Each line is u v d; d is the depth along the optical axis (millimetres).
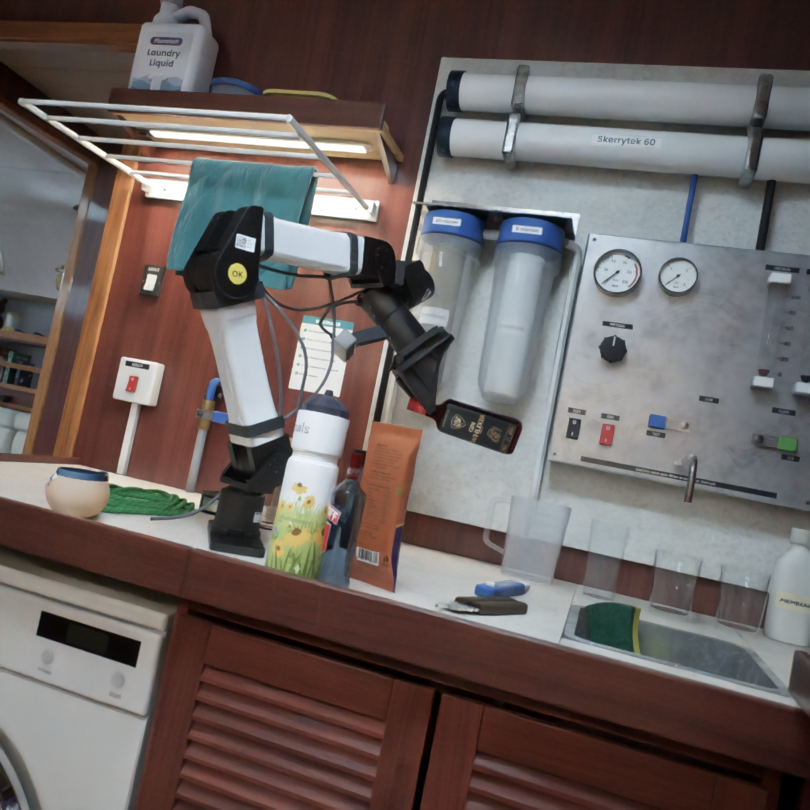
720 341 1206
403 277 1130
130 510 1080
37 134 2940
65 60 2252
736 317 1204
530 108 1346
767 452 1169
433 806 765
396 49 1510
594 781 726
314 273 1505
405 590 922
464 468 1359
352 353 1170
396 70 1505
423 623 751
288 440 1036
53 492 943
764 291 1196
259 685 840
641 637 1035
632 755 719
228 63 1619
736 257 1214
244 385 994
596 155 1293
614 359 1221
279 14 1597
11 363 4363
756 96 1218
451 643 741
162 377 1577
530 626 856
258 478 1001
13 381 4488
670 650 1023
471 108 1387
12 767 919
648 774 713
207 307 968
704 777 700
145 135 1557
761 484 1166
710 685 676
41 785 919
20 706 940
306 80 1560
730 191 1284
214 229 989
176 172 1625
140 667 894
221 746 838
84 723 912
